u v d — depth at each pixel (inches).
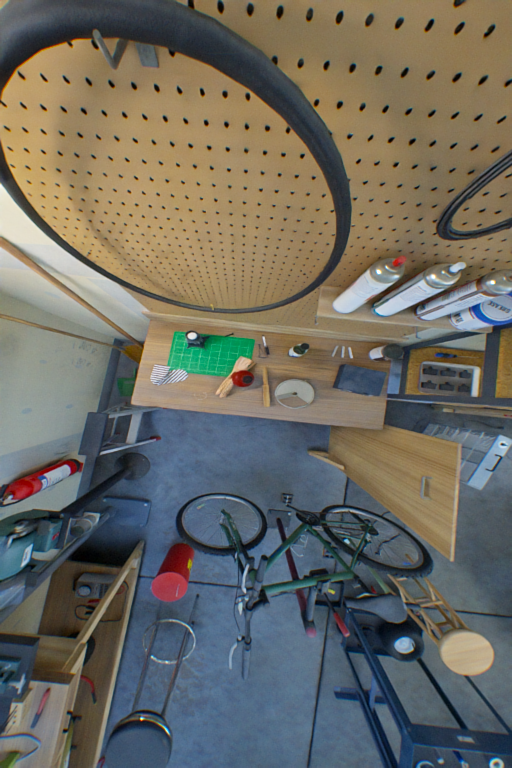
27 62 8.36
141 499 73.37
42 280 30.80
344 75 7.86
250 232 16.22
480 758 42.69
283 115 7.78
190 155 11.17
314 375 42.85
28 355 45.21
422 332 36.21
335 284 22.43
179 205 14.41
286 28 6.97
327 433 75.85
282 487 74.25
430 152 9.96
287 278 22.22
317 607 70.97
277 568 72.00
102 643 62.13
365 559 45.89
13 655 32.24
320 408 42.29
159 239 18.11
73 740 60.01
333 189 10.34
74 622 62.61
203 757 67.21
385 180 11.42
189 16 5.96
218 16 6.88
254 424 76.09
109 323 39.53
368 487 50.01
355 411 42.25
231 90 8.56
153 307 35.49
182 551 69.01
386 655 63.78
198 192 13.28
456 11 6.37
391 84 7.96
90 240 19.22
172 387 42.61
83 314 46.79
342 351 42.95
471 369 42.09
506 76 7.49
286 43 7.27
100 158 11.80
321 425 76.09
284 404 42.35
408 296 17.98
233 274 22.52
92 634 62.34
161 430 75.88
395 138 9.57
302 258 18.69
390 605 35.58
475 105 8.28
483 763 42.61
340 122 9.21
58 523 40.30
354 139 9.76
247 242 17.37
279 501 73.85
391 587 71.53
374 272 15.82
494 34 6.69
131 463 72.67
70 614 62.79
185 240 17.90
